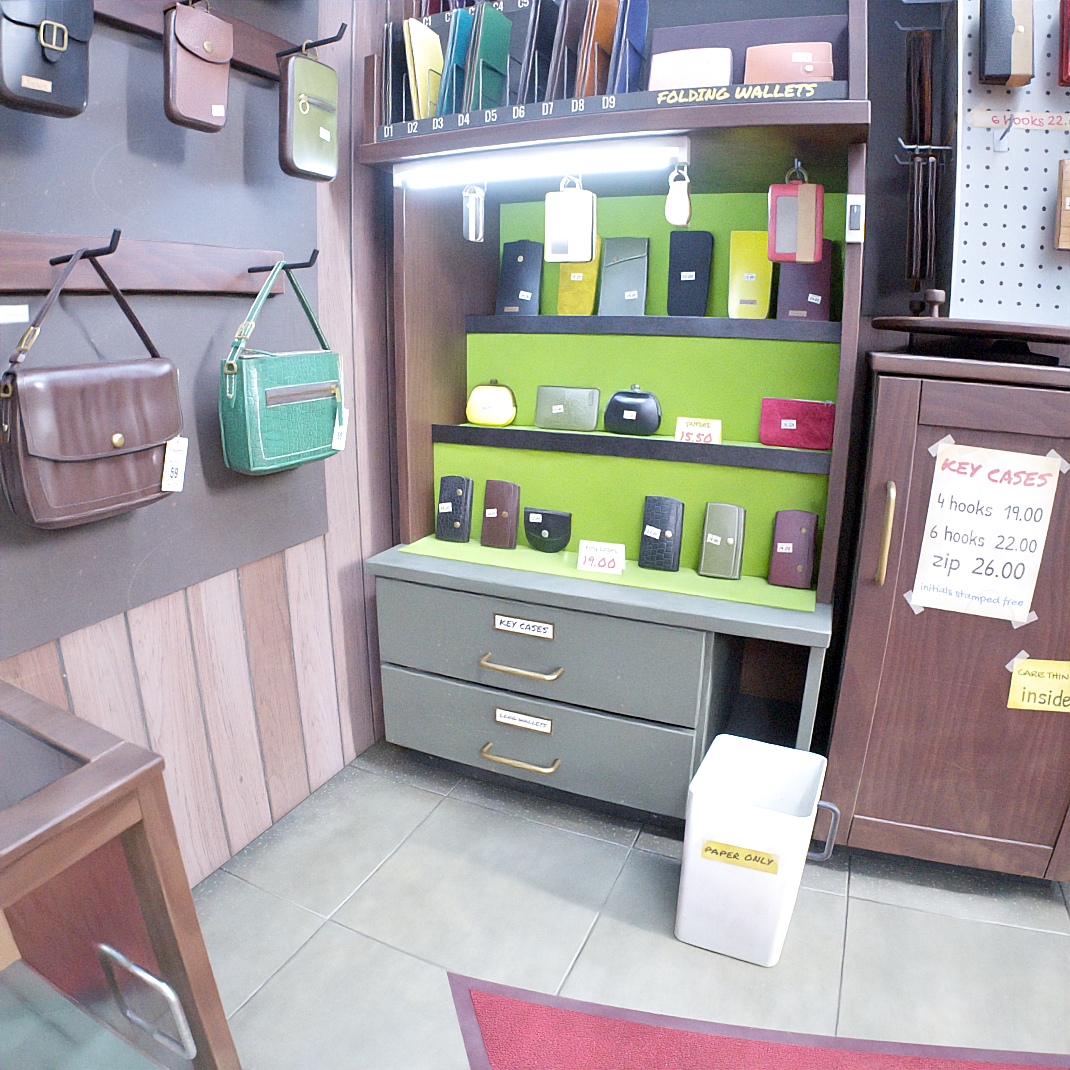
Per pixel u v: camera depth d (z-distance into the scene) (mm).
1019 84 751
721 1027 753
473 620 1116
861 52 737
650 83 886
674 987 817
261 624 1059
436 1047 731
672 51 898
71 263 628
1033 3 701
